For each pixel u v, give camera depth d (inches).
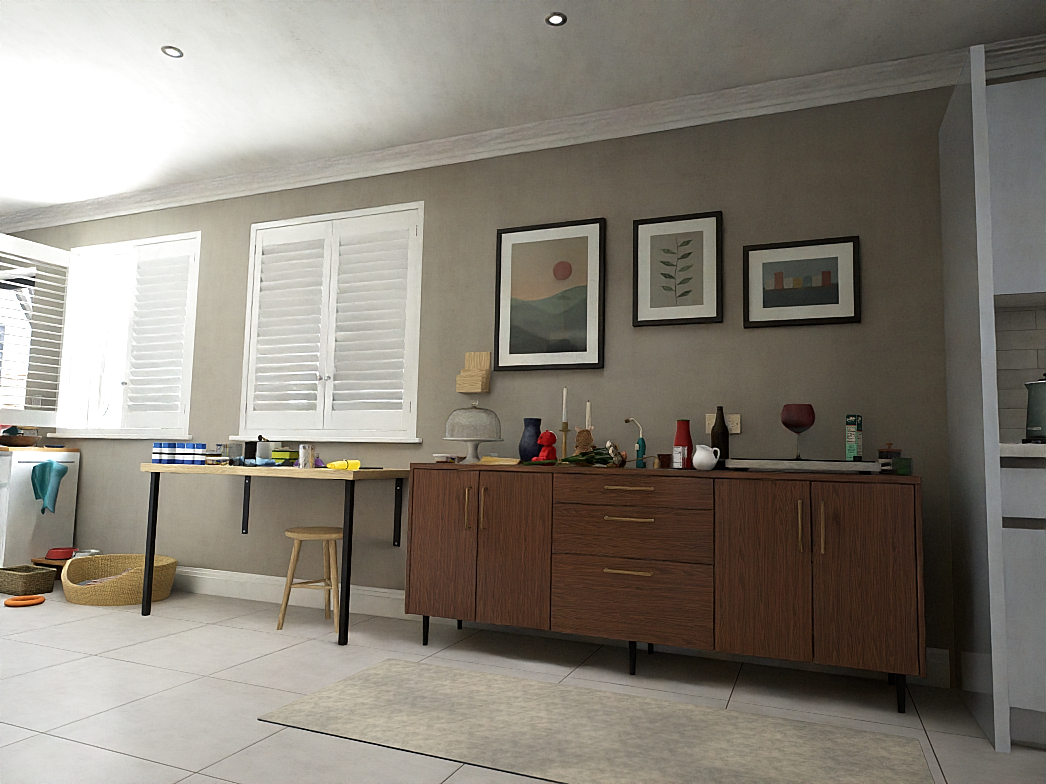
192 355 170.76
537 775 72.69
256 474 129.75
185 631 127.95
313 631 130.03
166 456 140.70
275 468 128.21
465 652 118.42
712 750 79.99
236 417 163.61
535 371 135.88
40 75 122.60
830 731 86.48
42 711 87.76
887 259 114.05
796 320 117.33
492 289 141.07
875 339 113.66
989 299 86.41
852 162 117.41
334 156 153.31
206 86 125.03
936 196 112.16
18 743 78.16
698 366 124.07
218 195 171.59
